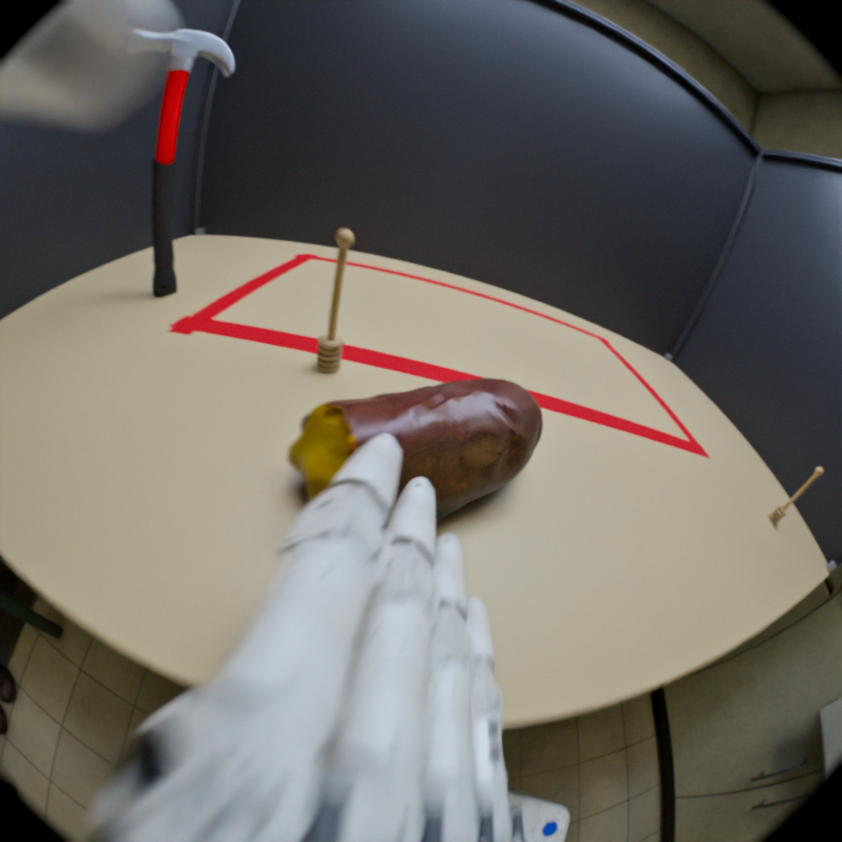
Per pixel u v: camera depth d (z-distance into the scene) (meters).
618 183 0.490
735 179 0.380
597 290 0.667
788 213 0.280
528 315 0.555
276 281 0.387
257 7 0.221
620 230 0.562
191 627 0.086
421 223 0.606
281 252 0.530
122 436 0.139
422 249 0.644
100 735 0.221
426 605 0.059
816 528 0.239
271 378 0.218
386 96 0.421
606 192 0.511
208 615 0.092
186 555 0.107
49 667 0.258
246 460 0.157
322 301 0.358
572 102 0.388
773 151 0.239
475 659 0.068
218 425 0.170
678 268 0.588
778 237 0.334
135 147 0.286
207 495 0.133
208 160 0.479
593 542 0.169
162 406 0.167
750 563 0.174
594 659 0.109
